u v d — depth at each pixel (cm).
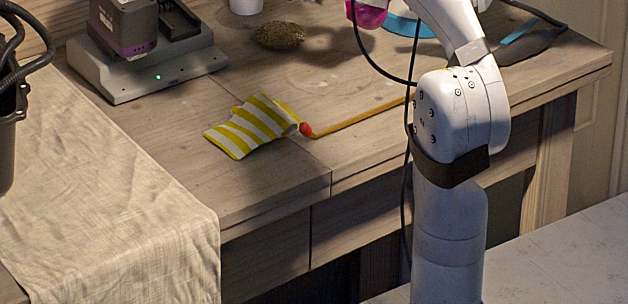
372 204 211.3
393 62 226.4
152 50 217.4
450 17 157.6
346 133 205.3
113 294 175.3
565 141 239.7
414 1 160.1
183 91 215.5
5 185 185.4
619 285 182.5
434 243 156.8
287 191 191.2
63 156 196.9
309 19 240.2
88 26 217.9
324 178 195.3
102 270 173.4
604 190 380.1
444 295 158.7
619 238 192.4
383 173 203.6
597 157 372.9
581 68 227.8
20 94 185.2
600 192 379.1
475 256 157.9
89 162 195.6
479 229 156.8
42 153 197.5
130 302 177.6
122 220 182.8
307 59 226.5
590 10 352.7
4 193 186.3
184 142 201.6
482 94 151.4
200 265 183.6
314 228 204.4
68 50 220.1
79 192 188.6
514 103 218.8
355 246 211.7
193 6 243.4
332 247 208.3
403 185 164.7
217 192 189.8
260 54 227.7
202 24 225.5
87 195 188.0
